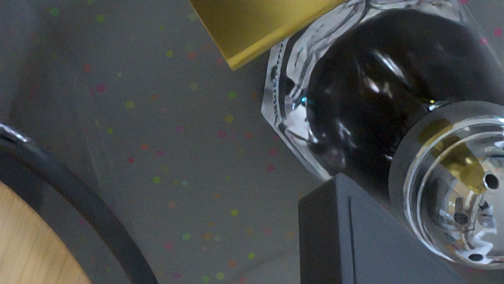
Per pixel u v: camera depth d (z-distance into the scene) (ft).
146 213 1.085
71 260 0.664
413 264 0.399
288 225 1.111
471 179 0.828
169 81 1.053
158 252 1.098
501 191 0.823
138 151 1.067
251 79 1.065
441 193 0.837
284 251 1.118
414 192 0.860
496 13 1.085
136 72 1.046
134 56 1.042
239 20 0.523
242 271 1.117
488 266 0.846
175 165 1.077
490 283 1.164
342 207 0.385
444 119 0.868
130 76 1.046
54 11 1.019
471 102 0.881
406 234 0.408
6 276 0.652
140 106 1.056
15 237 0.650
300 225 0.389
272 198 1.101
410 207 0.870
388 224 0.400
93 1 1.022
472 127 0.857
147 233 1.091
